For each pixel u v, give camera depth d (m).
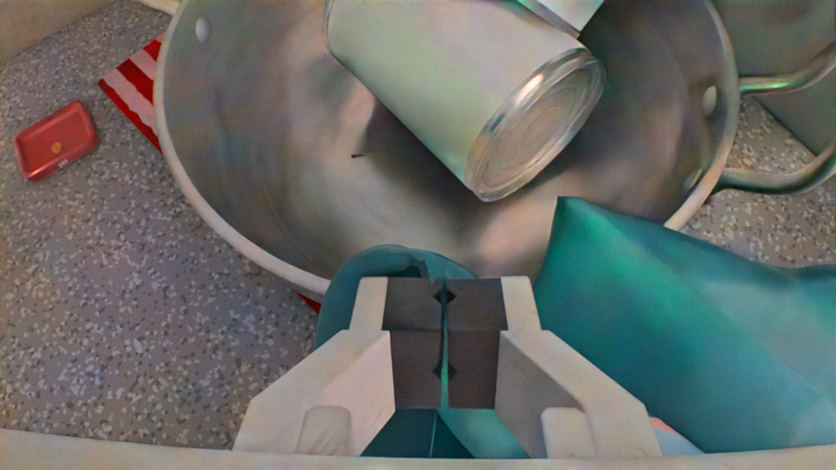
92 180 0.309
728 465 0.052
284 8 0.298
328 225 0.279
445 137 0.232
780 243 0.269
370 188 0.291
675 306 0.142
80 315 0.273
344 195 0.290
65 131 0.322
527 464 0.055
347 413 0.071
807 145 0.303
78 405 0.252
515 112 0.208
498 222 0.278
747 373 0.141
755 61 0.306
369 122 0.309
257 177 0.276
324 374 0.078
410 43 0.229
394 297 0.095
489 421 0.115
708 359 0.143
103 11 0.376
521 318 0.088
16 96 0.345
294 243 0.260
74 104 0.326
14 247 0.293
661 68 0.262
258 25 0.289
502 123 0.212
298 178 0.291
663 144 0.252
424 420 0.103
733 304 0.140
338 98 0.317
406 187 0.290
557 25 0.222
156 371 0.258
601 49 0.293
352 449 0.072
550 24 0.226
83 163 0.315
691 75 0.240
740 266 0.145
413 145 0.301
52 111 0.336
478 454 0.109
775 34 0.284
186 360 0.260
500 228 0.276
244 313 0.269
